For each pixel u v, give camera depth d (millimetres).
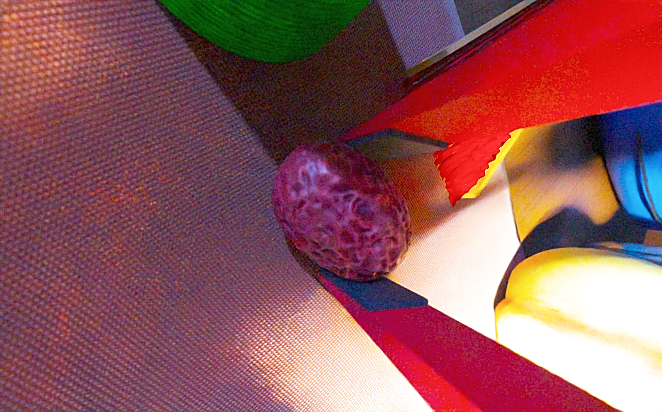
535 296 128
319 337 96
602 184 233
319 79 88
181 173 70
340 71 92
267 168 82
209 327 77
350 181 62
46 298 59
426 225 122
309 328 94
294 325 91
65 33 58
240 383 83
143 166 66
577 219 214
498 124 51
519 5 113
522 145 162
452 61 102
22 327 58
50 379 61
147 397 70
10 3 54
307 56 84
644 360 99
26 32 55
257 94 78
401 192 112
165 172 68
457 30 121
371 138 67
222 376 80
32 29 55
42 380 60
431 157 120
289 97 83
